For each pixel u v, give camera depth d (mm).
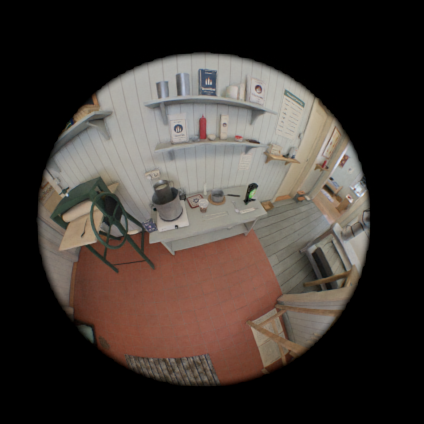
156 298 936
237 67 224
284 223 1529
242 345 584
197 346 609
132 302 861
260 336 620
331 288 580
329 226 1437
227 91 342
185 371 376
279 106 471
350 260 385
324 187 2568
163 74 230
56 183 358
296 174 1470
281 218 1593
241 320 783
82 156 413
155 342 595
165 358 472
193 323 786
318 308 334
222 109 527
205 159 887
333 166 1048
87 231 439
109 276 1006
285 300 723
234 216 998
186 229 918
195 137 638
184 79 241
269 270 1107
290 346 189
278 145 795
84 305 626
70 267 864
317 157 1007
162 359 456
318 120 536
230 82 336
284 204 1806
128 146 571
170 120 448
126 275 1058
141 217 1245
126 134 491
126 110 351
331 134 593
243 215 1005
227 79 316
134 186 878
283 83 263
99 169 584
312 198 1946
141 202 1062
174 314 840
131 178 800
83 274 916
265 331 454
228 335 684
